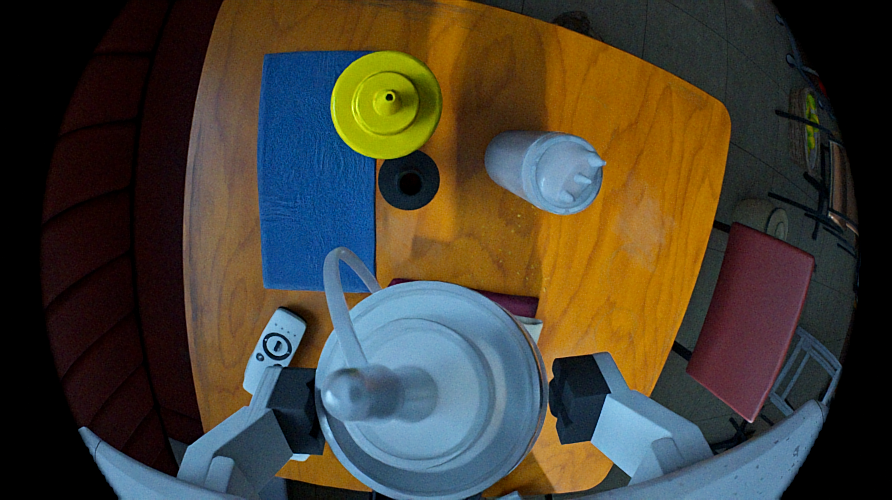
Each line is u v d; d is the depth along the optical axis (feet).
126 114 1.896
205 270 1.519
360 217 1.540
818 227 4.872
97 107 1.483
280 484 3.085
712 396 5.613
